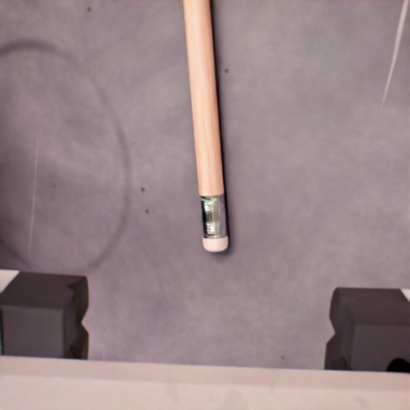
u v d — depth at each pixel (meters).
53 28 0.232
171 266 0.229
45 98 0.242
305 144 0.190
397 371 0.062
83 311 0.102
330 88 0.182
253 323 0.216
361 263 0.190
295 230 0.199
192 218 0.219
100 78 0.226
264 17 0.187
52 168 0.249
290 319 0.208
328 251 0.195
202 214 0.207
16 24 0.241
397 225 0.181
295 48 0.184
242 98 0.198
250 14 0.189
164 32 0.207
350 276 0.193
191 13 0.191
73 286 0.098
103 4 0.217
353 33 0.174
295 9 0.181
